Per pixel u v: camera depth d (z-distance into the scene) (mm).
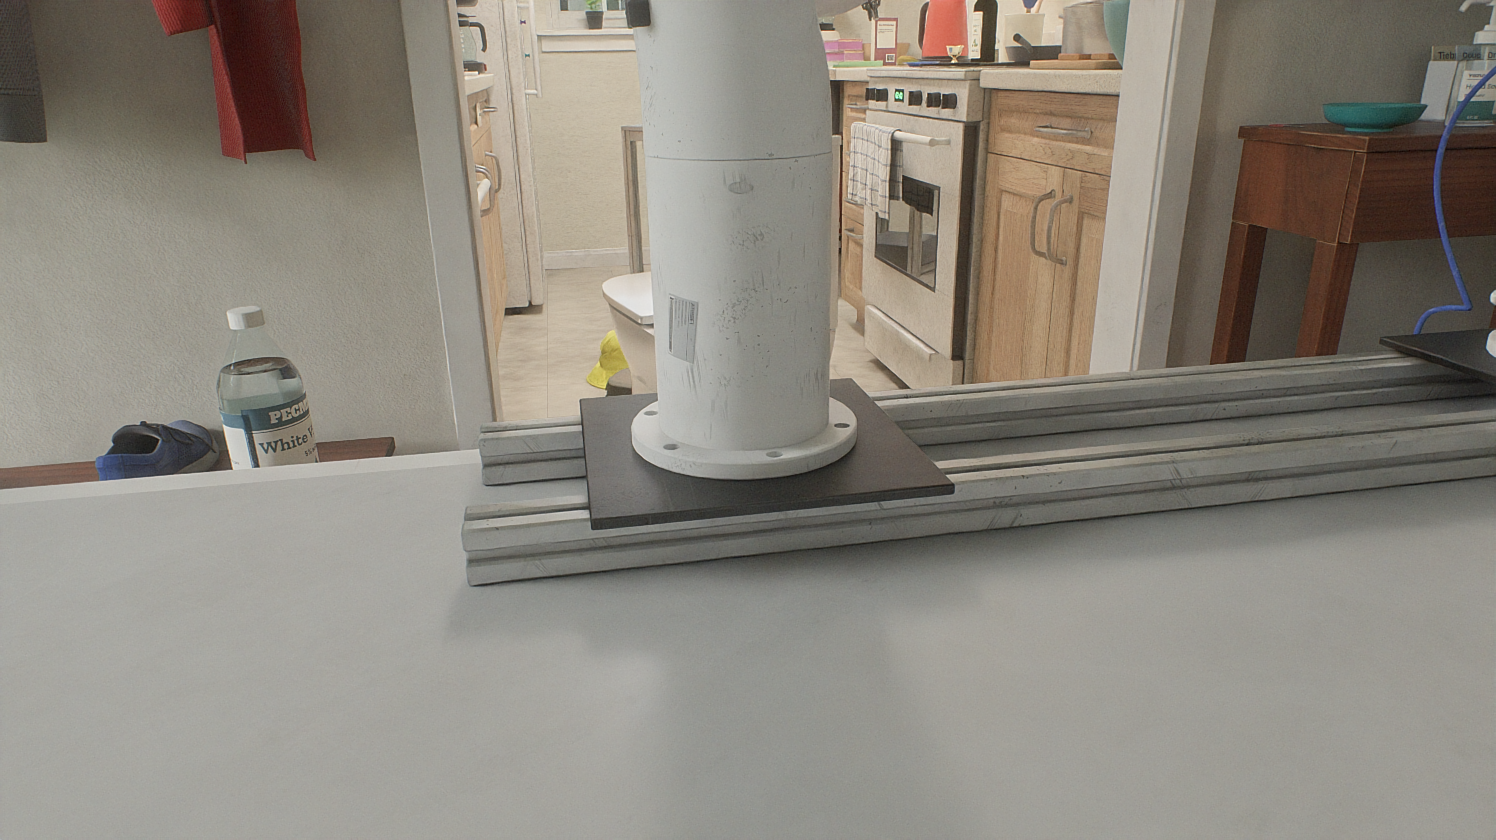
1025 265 2176
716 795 332
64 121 1179
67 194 1206
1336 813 319
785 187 460
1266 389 661
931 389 639
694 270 474
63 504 566
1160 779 336
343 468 618
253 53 1185
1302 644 411
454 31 1262
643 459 519
